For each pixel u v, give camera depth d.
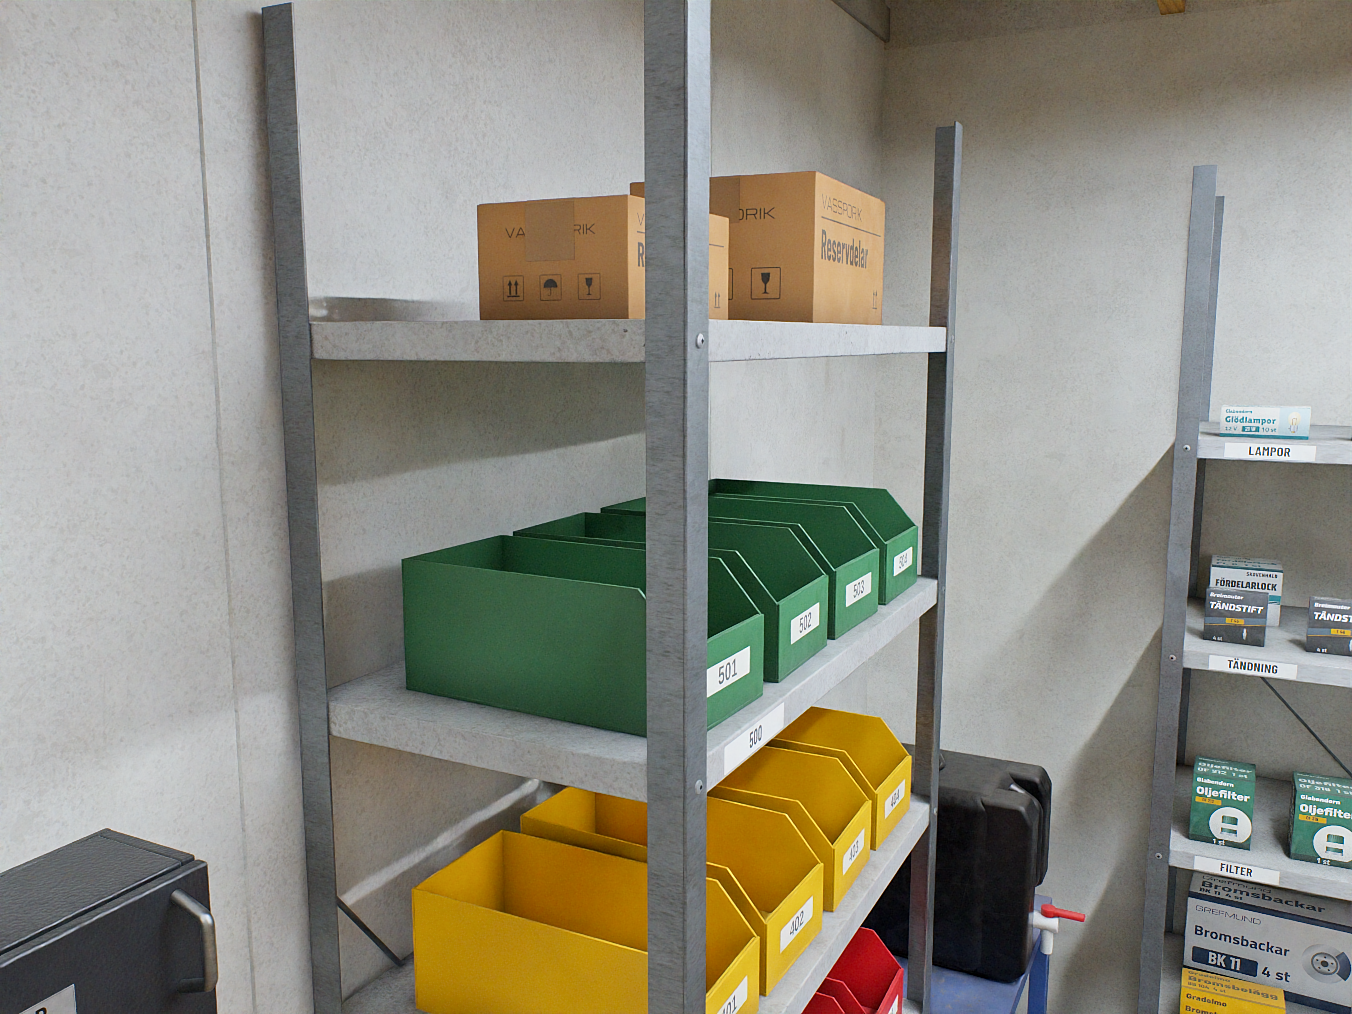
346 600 1.087
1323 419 2.162
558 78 1.347
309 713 1.020
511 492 1.319
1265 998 2.008
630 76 1.497
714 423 1.806
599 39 1.423
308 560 0.995
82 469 0.831
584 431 1.455
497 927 1.027
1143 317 2.285
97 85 0.821
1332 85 2.084
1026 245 2.370
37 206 0.787
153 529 0.889
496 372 1.277
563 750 0.898
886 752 1.553
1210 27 2.162
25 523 0.795
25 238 0.781
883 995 1.610
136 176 0.854
